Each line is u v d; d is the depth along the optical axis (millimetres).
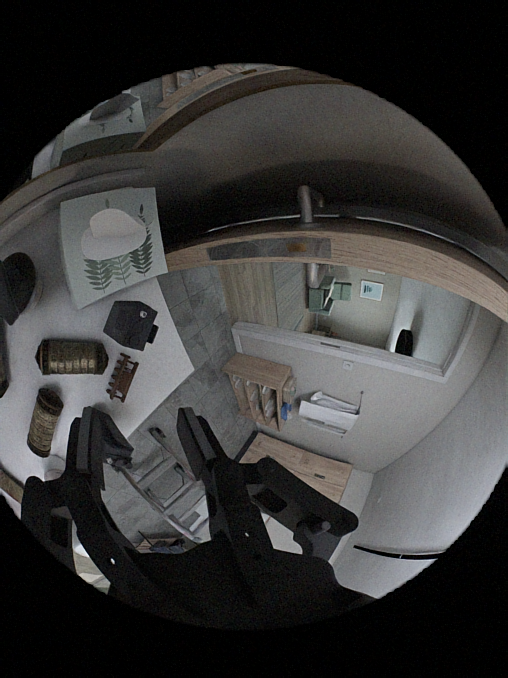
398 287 3343
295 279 3117
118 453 173
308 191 168
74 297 105
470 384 579
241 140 137
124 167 116
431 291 1570
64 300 159
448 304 1098
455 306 938
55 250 119
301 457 2352
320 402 1592
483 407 332
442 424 870
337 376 1438
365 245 137
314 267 240
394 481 1290
